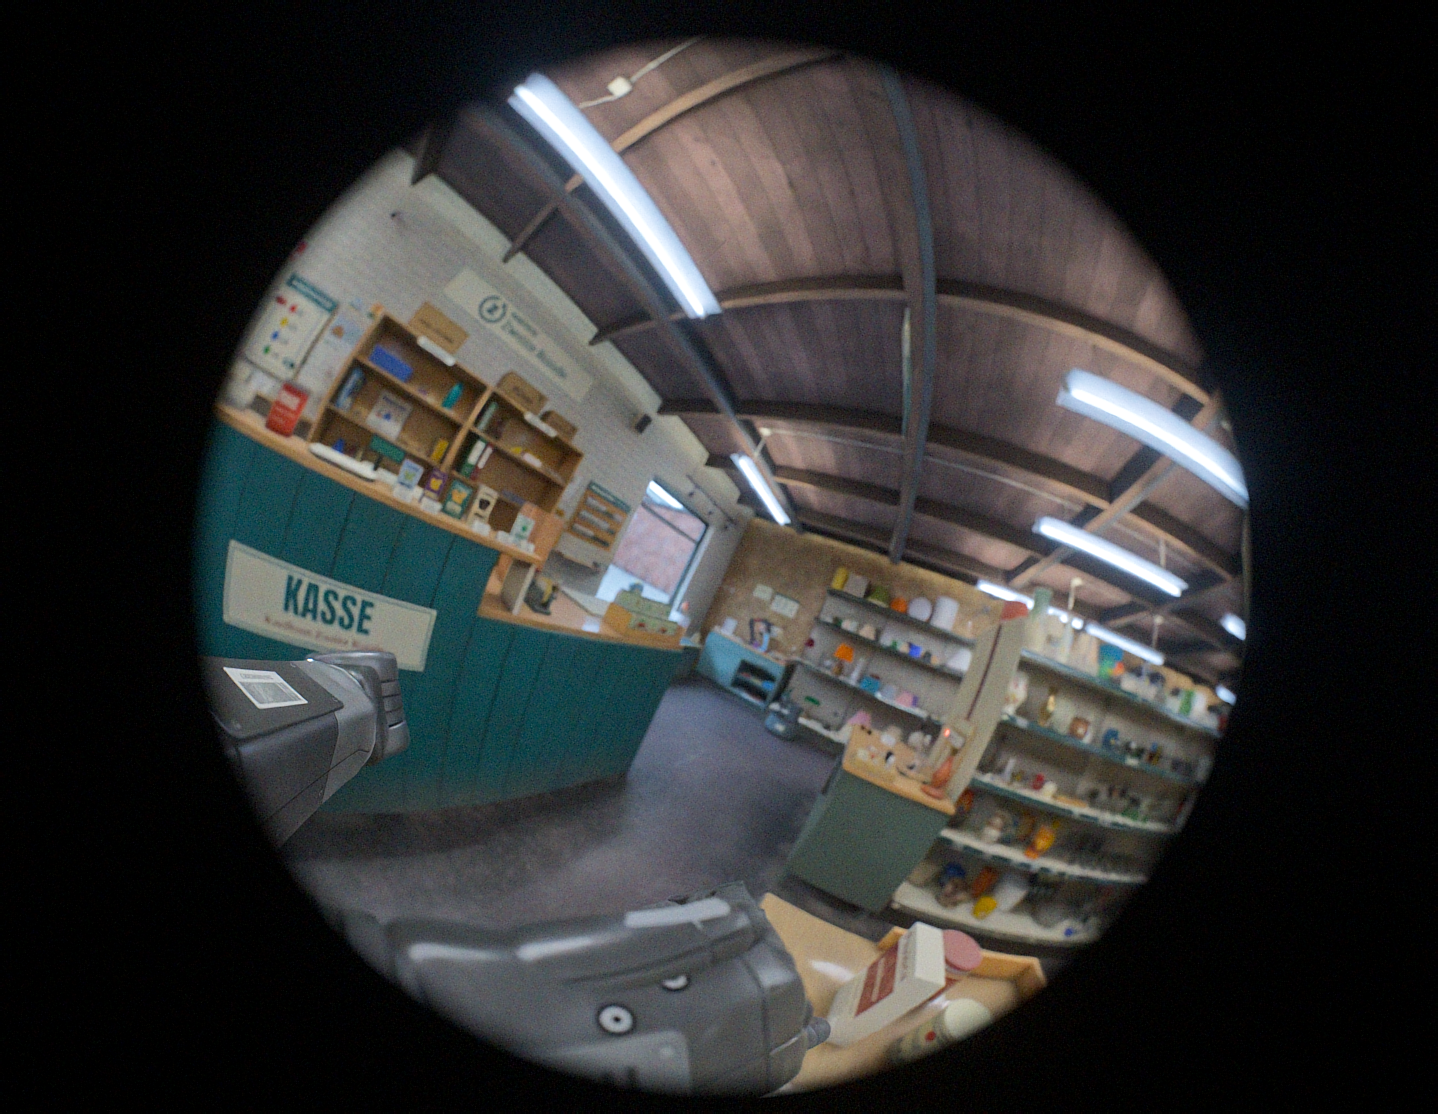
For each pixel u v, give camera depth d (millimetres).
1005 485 1918
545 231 1228
